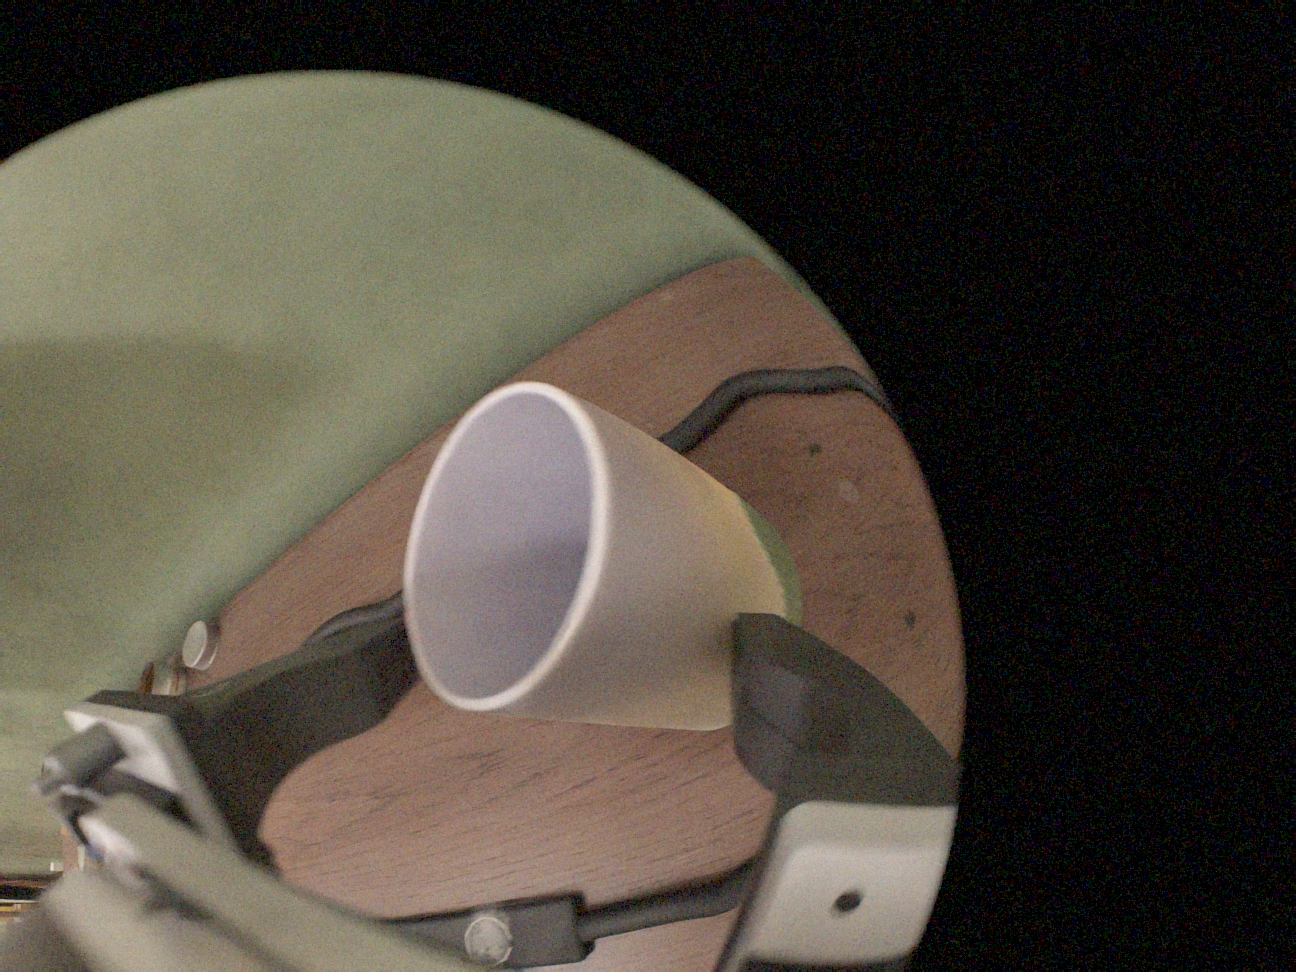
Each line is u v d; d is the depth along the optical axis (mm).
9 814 1341
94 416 286
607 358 228
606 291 222
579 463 107
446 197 170
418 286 231
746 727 63
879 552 112
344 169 153
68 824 95
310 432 336
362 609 331
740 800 160
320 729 118
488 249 204
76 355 238
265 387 294
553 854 219
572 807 218
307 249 203
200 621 503
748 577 73
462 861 256
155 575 464
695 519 67
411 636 122
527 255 205
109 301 210
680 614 70
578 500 121
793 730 51
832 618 135
